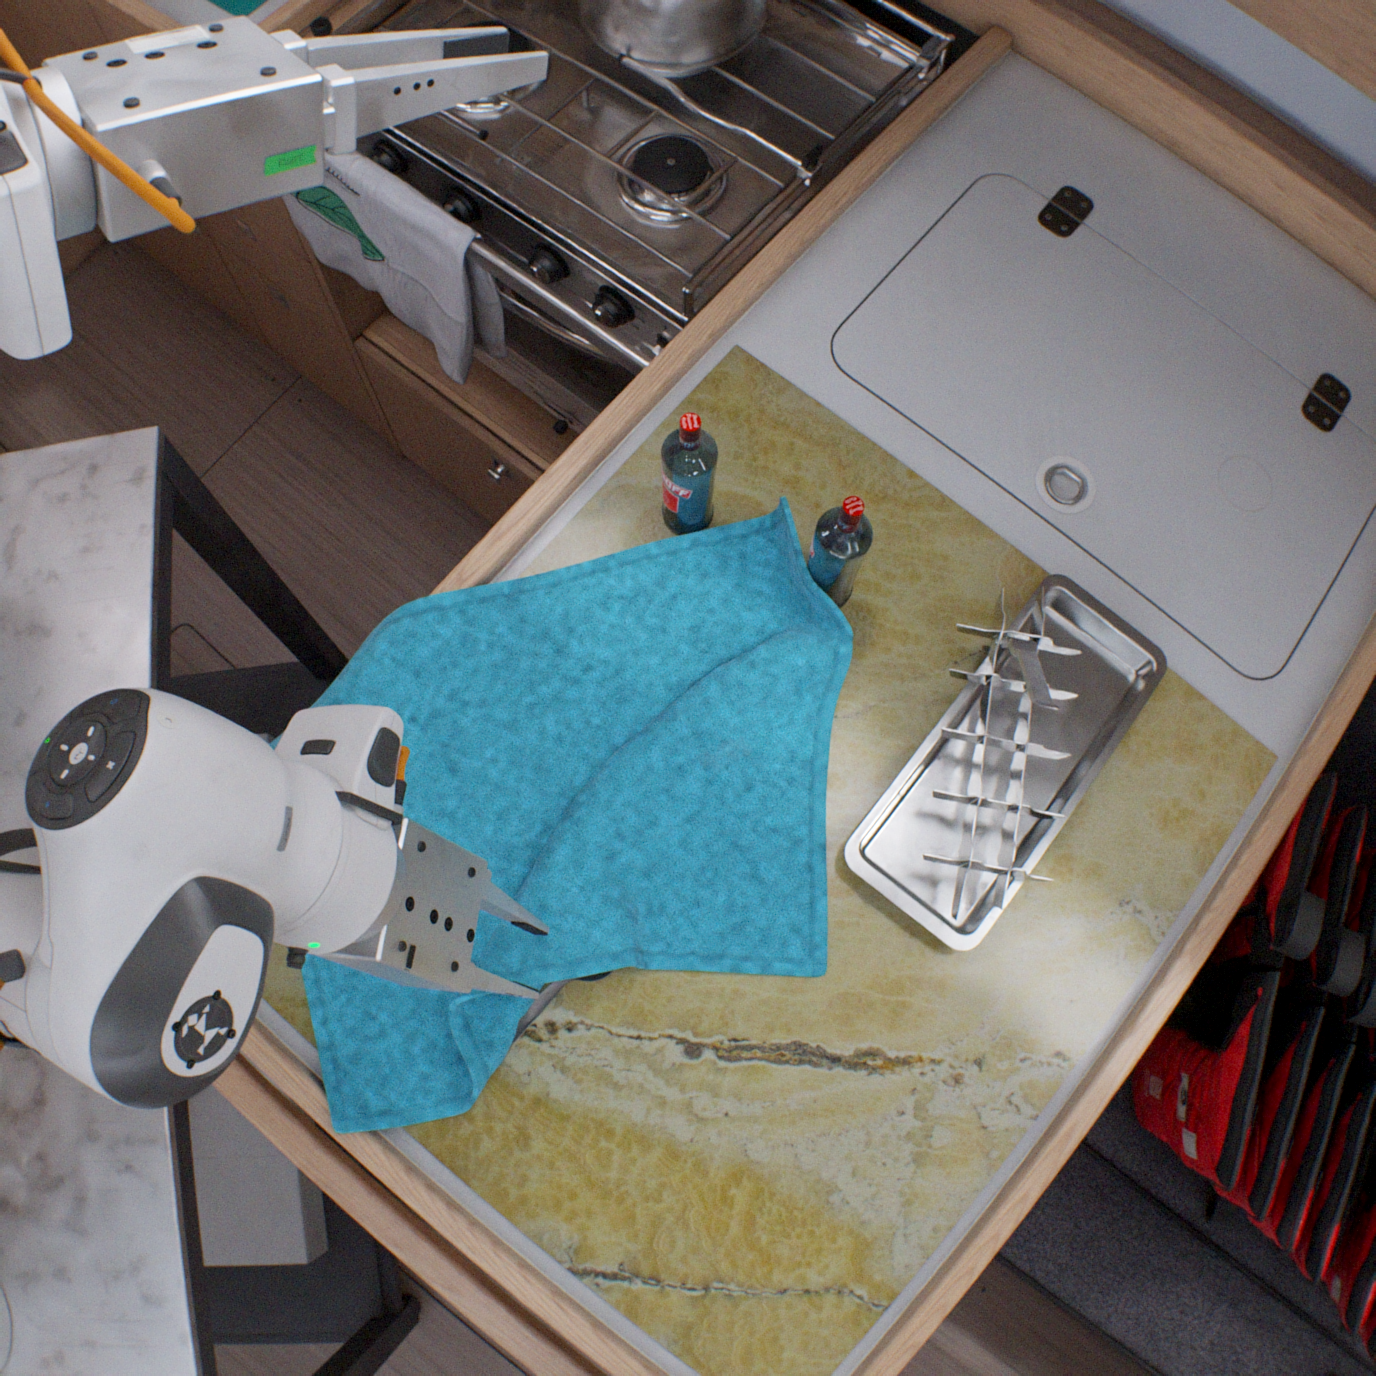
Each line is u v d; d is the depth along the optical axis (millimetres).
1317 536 935
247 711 1679
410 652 888
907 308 995
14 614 984
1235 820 866
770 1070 821
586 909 827
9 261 322
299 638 1513
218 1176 1402
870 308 995
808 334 988
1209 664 904
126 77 381
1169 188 1037
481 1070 796
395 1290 1467
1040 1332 1559
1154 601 919
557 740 885
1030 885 856
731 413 964
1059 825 842
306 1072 809
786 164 1097
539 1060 824
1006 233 1019
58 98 357
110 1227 839
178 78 383
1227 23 984
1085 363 980
